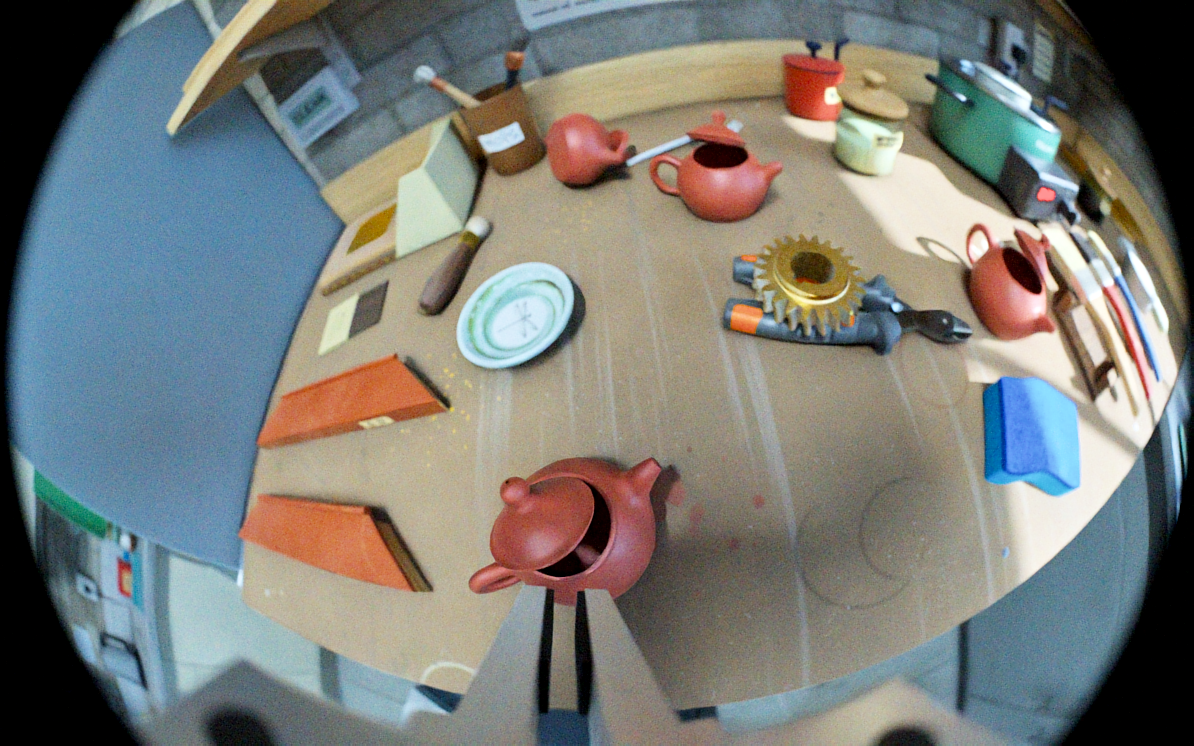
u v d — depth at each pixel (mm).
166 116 138
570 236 334
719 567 176
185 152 197
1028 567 96
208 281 276
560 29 342
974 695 307
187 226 231
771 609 156
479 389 275
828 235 261
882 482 168
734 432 210
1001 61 120
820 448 190
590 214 344
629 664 51
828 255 198
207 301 275
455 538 221
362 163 449
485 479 237
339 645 194
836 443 188
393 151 445
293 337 424
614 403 240
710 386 228
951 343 188
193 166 218
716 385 227
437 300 317
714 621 162
